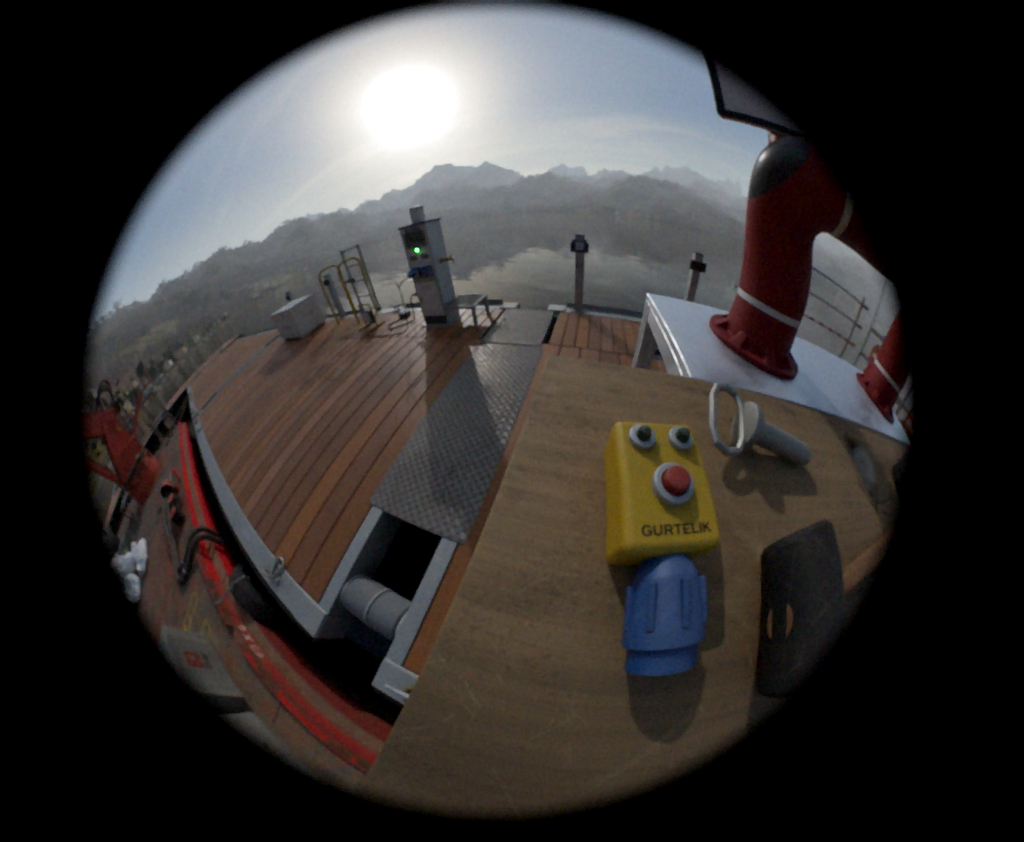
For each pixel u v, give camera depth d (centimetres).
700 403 19.7
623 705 5.3
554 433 19.8
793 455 11.3
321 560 80.6
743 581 8.1
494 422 129.1
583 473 16.9
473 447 119.1
